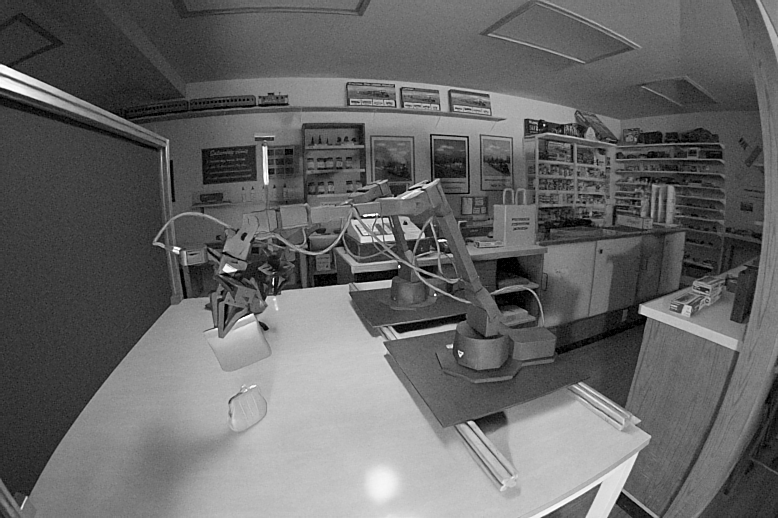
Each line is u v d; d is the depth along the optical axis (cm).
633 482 96.7
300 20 217.3
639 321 279.8
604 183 475.4
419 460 51.4
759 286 54.1
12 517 16.2
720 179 335.7
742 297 72.2
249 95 327.2
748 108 251.9
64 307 56.2
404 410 65.9
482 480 45.6
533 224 218.5
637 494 93.1
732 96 241.1
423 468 49.5
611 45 225.0
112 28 142.1
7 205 37.4
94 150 71.5
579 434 52.3
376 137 389.1
